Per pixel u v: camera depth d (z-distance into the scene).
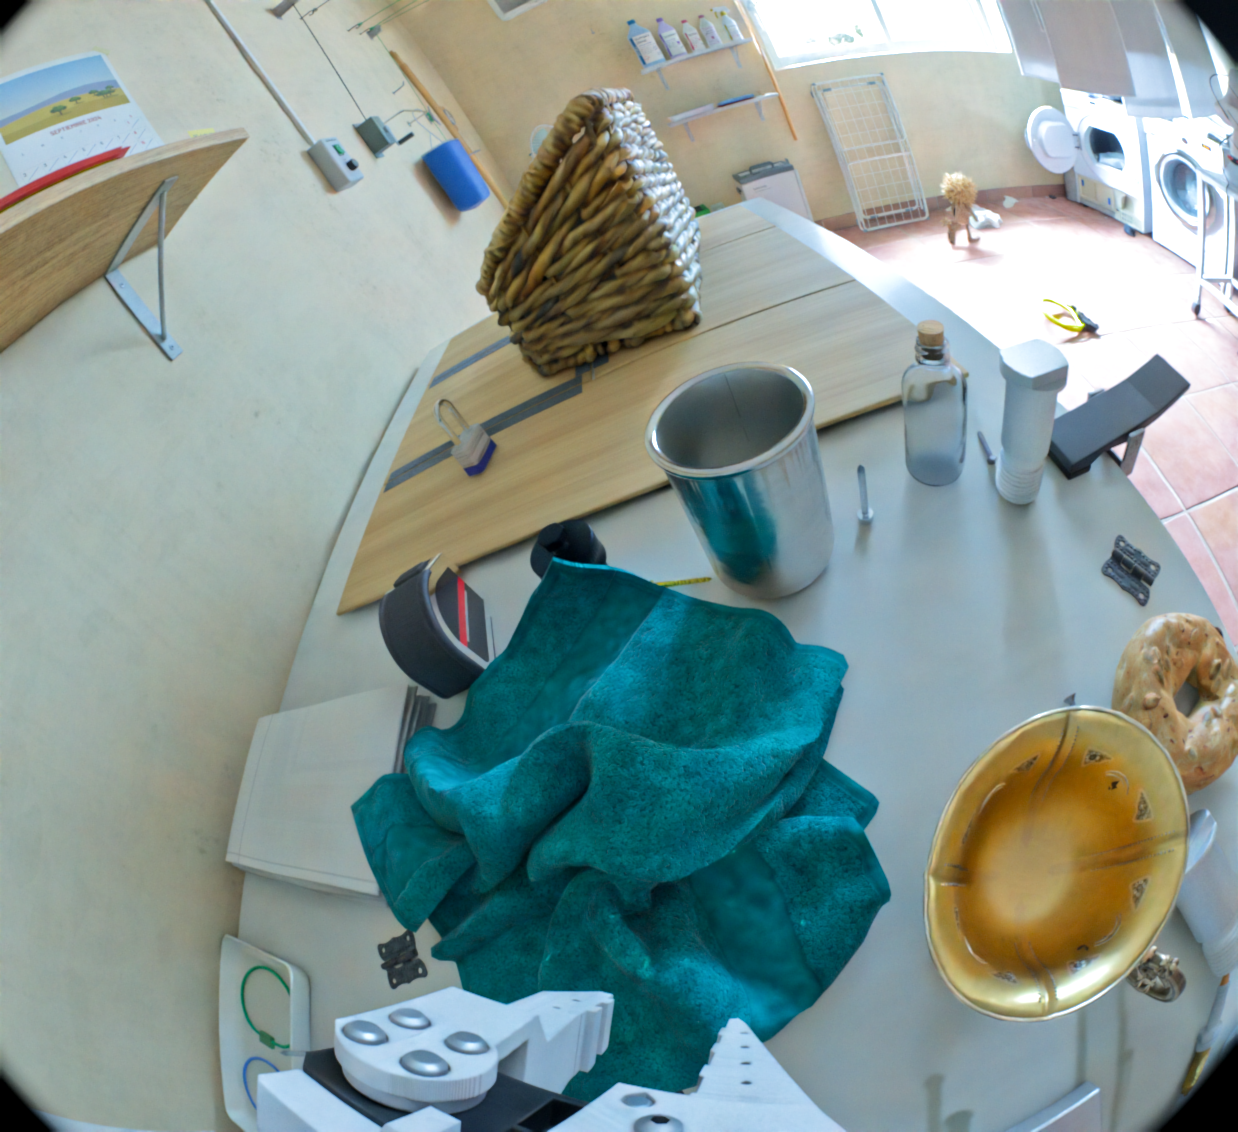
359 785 0.279
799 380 0.208
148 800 0.274
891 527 0.261
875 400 0.307
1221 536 0.584
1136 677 0.123
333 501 0.646
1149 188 0.968
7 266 0.116
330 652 0.442
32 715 0.191
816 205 2.352
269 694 0.454
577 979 0.164
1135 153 0.866
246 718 0.415
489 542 0.403
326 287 0.729
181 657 0.365
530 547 0.396
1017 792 0.117
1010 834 0.119
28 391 0.224
